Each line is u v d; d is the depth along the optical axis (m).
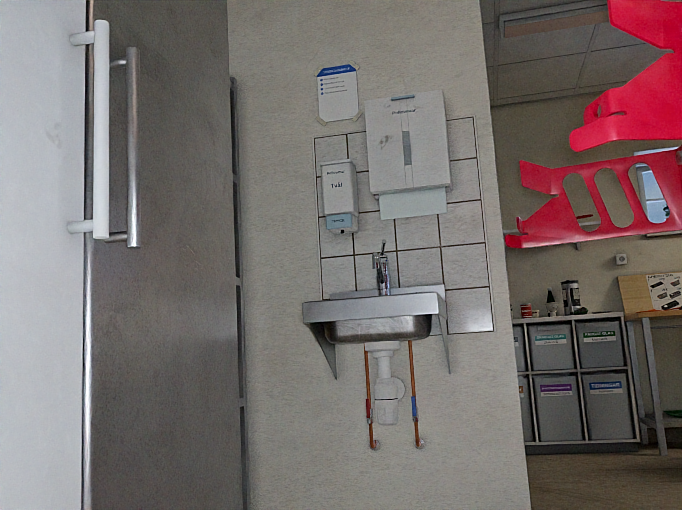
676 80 1.003
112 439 1.012
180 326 1.270
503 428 2.081
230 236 1.568
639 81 0.994
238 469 1.483
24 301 0.848
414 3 2.371
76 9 1.026
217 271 1.471
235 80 2.454
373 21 2.395
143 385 1.116
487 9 3.656
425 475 2.112
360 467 2.161
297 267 2.315
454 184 2.234
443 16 2.338
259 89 2.456
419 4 2.366
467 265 2.183
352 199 2.195
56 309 0.909
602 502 2.863
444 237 2.214
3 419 0.793
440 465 2.106
